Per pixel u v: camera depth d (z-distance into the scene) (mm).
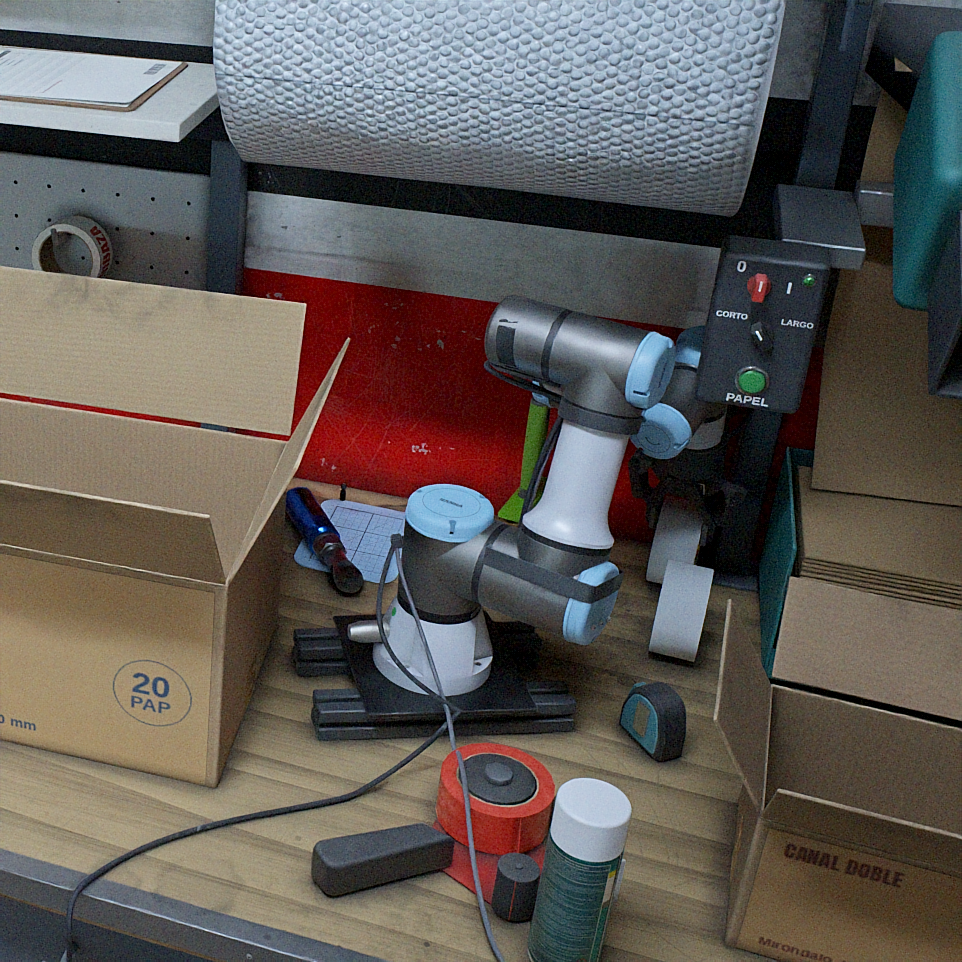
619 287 1835
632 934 1355
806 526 1637
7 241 2127
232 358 1705
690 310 1812
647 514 1838
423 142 1452
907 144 1464
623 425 1441
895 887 1242
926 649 1401
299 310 1674
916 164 1398
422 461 2036
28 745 1606
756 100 1286
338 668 1706
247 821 1499
